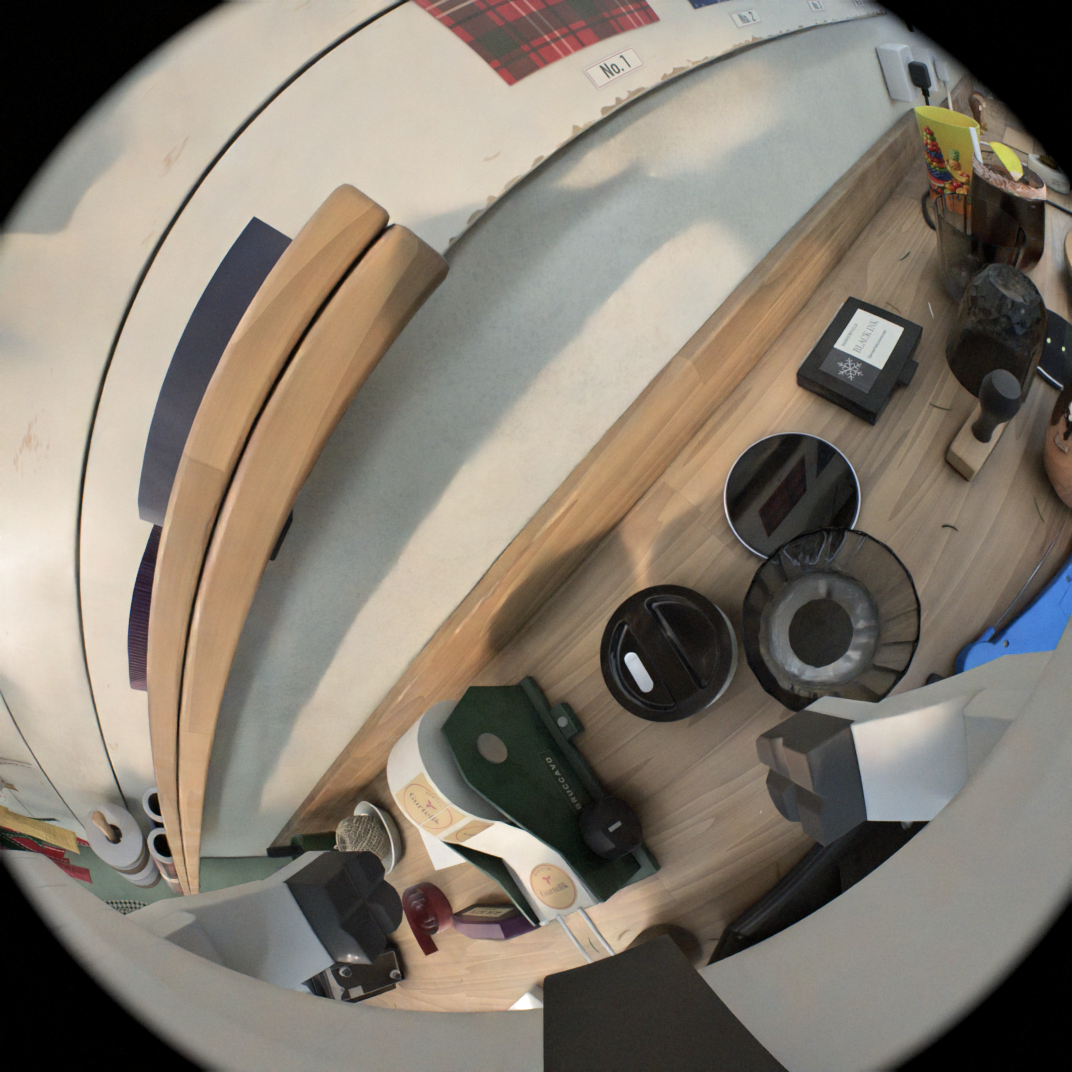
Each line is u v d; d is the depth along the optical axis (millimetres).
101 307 56
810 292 254
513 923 220
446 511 250
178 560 59
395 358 169
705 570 269
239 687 238
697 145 143
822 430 237
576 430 263
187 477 52
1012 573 124
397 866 361
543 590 332
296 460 64
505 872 212
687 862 202
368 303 54
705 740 231
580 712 295
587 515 296
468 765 207
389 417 188
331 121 66
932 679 145
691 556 279
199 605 68
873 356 204
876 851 107
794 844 166
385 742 373
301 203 85
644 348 243
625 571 309
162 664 68
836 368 223
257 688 250
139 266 59
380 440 194
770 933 132
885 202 208
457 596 311
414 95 71
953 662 142
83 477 86
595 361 231
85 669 119
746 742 214
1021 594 117
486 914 240
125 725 159
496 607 312
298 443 63
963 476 159
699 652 218
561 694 310
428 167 99
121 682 144
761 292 229
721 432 290
